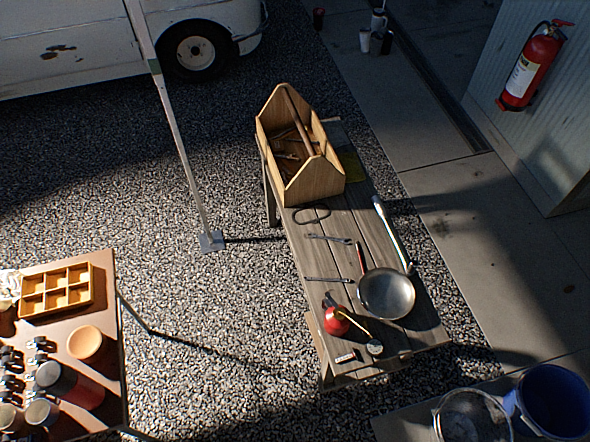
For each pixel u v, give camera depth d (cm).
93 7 233.6
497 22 235.6
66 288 136.4
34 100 295.1
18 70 250.4
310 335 201.1
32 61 248.4
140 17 120.5
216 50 283.0
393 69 308.6
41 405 115.3
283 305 209.1
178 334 201.7
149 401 184.8
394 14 348.2
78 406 112.1
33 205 244.1
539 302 208.3
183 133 275.5
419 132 273.1
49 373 97.2
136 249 227.2
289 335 201.0
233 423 179.8
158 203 244.6
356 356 132.2
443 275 217.3
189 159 262.5
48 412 116.5
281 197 164.0
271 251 226.5
